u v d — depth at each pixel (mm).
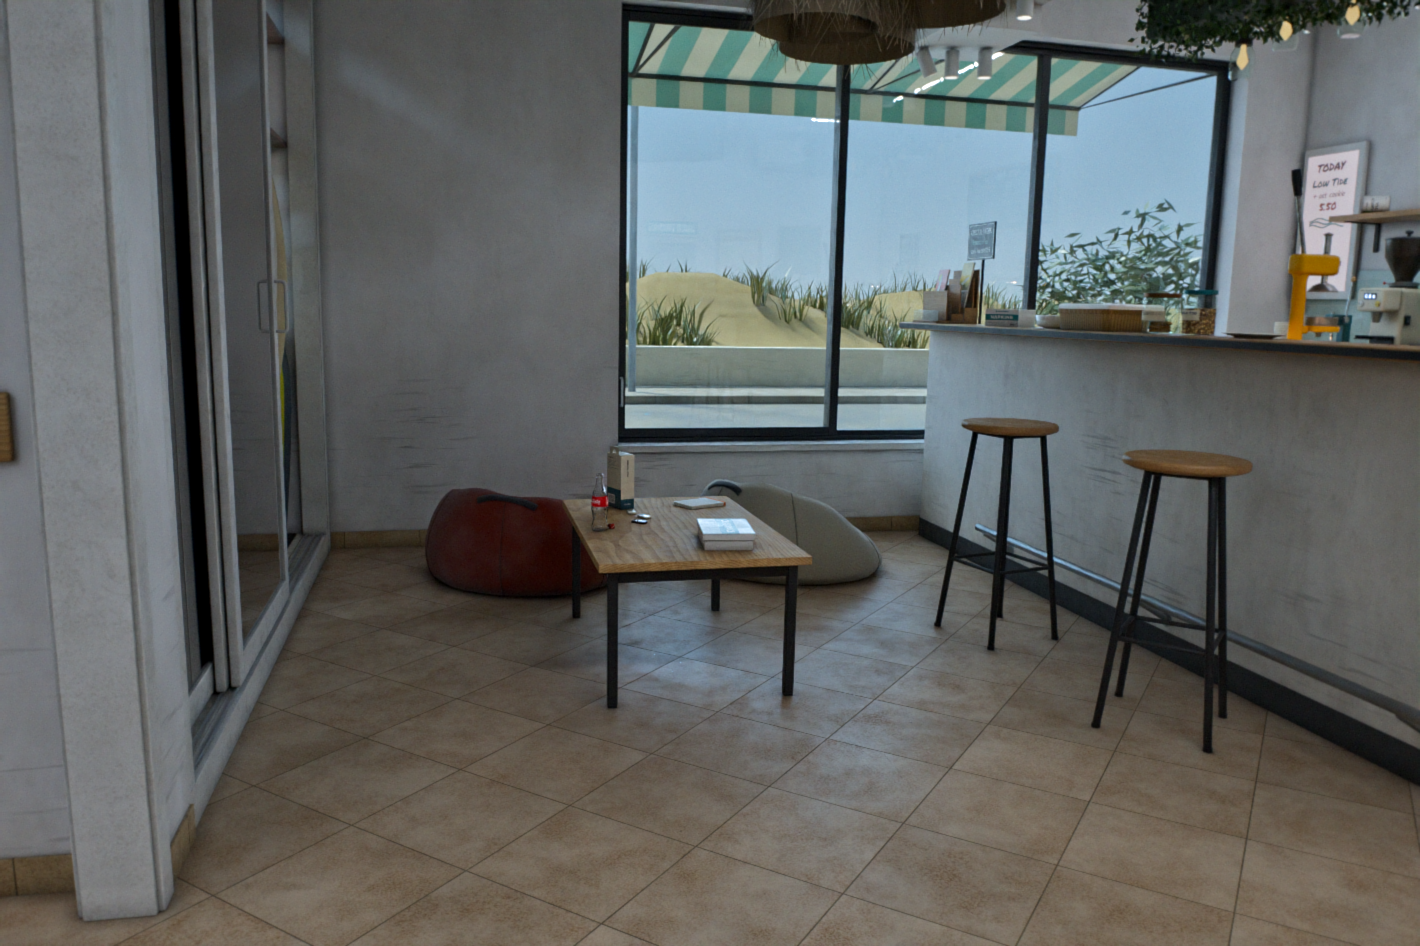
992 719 2864
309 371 4410
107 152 1655
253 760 2509
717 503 3624
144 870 1842
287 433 4403
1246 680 3037
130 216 1804
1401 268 4572
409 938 1819
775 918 1906
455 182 4544
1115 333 3369
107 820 1813
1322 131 5390
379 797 2339
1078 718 2880
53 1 1591
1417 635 2480
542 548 3900
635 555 2893
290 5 4161
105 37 1631
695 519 3398
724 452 5031
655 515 3449
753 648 3428
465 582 3970
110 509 1732
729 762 2564
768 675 3178
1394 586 2542
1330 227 5316
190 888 1952
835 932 1866
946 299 4759
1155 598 3242
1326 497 2744
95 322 1681
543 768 2508
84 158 1638
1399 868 2100
